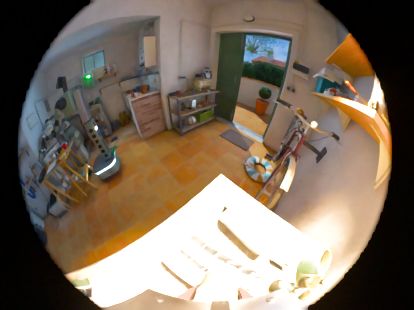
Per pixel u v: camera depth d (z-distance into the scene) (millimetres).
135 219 873
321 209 289
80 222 532
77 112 1170
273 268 121
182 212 261
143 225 844
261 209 266
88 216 665
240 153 1727
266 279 88
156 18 620
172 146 1778
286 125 1419
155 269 129
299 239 164
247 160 1566
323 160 516
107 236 605
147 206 1016
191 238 204
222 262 159
